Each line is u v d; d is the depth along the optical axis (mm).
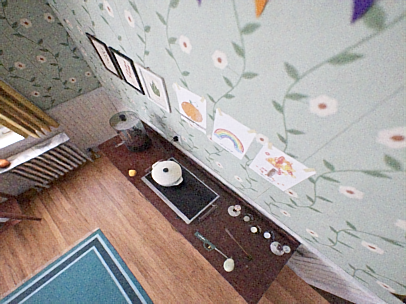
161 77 920
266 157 780
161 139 1646
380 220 589
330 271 1176
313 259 1234
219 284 1752
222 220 1248
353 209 636
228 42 514
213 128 928
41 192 2308
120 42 980
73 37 1509
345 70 372
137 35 816
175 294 1713
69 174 2452
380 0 284
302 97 475
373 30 310
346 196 615
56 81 1712
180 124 1206
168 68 827
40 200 2250
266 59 471
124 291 1726
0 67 1414
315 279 1521
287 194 875
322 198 711
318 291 1719
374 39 317
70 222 2094
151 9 640
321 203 738
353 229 715
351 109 414
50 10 1382
